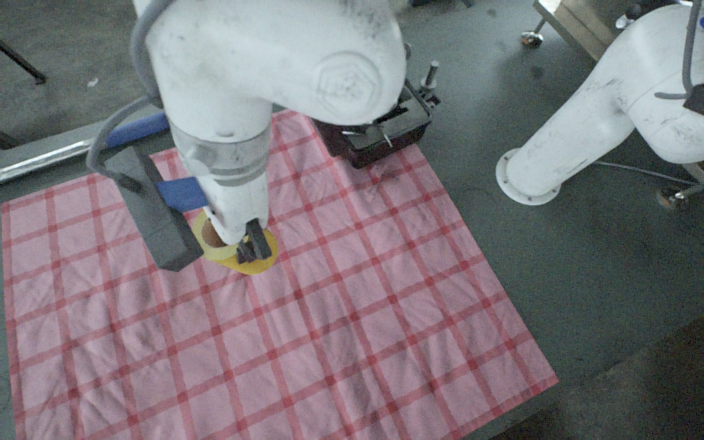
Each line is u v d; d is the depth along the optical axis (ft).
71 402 1.441
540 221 1.816
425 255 1.726
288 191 1.855
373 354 1.538
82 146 1.862
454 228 1.788
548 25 2.419
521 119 2.083
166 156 1.930
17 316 1.573
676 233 1.803
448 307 1.626
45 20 5.185
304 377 1.496
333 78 0.509
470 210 1.834
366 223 1.786
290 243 1.737
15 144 3.679
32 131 4.382
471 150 1.987
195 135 0.658
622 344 1.577
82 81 4.725
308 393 1.471
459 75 2.216
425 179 1.901
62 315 1.580
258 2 0.449
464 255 1.730
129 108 0.671
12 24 5.138
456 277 1.684
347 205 1.824
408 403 1.463
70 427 1.405
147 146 1.957
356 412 1.445
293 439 1.403
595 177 1.930
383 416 1.441
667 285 1.691
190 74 0.531
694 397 3.303
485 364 1.530
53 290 1.623
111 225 1.760
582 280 1.693
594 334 1.592
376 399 1.466
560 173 1.574
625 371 3.384
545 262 1.726
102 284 1.639
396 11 5.409
